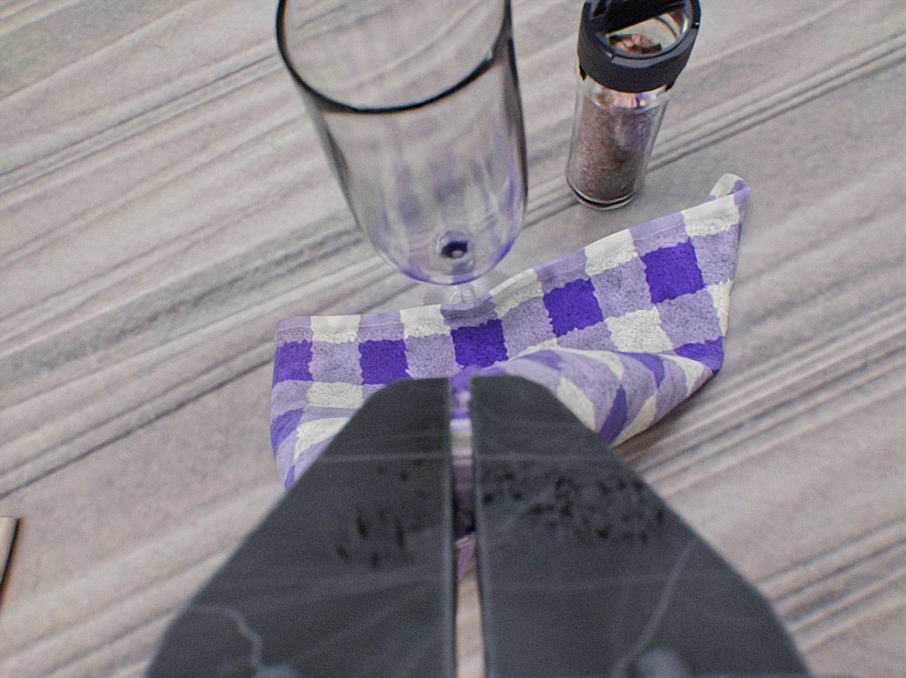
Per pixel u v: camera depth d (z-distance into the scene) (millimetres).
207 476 332
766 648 69
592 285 322
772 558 292
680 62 239
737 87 363
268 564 82
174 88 406
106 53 420
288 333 337
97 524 331
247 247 368
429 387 122
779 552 293
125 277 371
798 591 287
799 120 353
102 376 354
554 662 68
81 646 314
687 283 311
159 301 364
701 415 314
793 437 306
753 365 318
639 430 252
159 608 315
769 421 309
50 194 393
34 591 325
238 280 362
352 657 69
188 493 330
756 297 327
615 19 234
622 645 69
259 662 69
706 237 314
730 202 314
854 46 362
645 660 62
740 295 329
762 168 347
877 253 327
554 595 76
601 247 317
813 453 303
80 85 414
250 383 344
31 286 376
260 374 345
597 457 100
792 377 314
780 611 286
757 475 303
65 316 367
